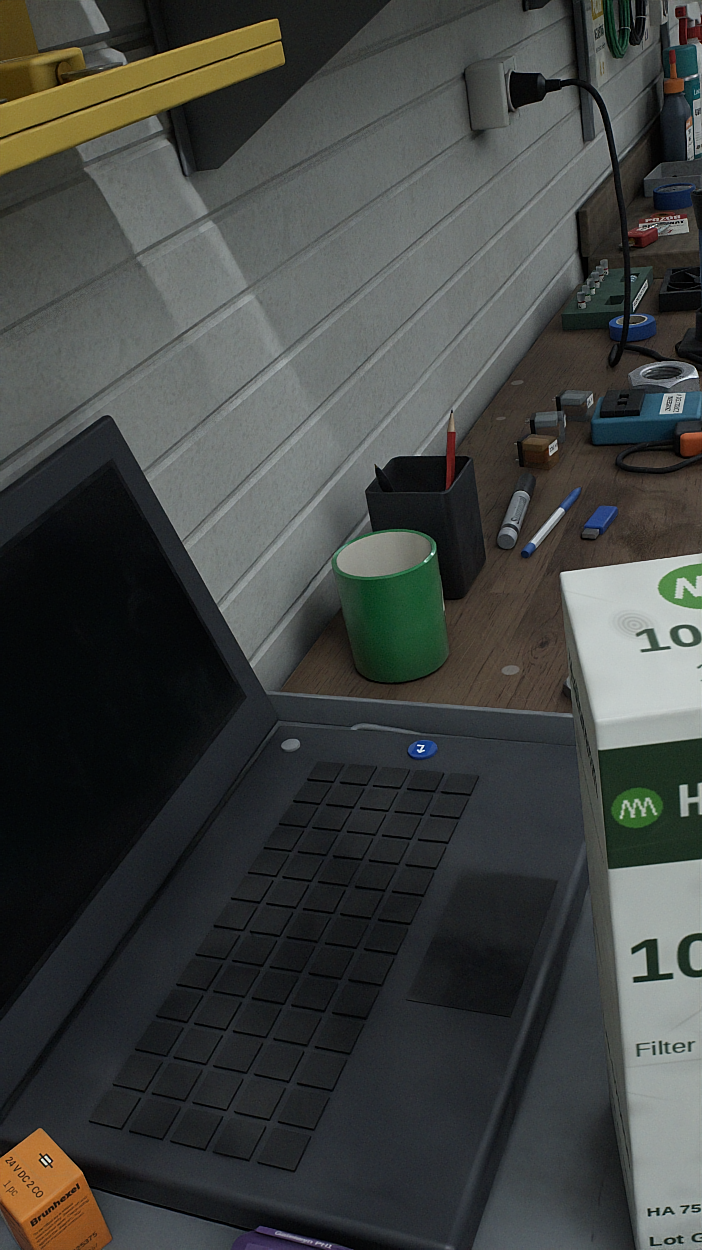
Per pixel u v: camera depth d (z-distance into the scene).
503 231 1.480
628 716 0.325
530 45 1.547
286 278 0.962
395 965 0.583
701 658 0.342
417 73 1.196
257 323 0.922
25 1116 0.544
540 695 0.891
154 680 0.688
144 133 0.773
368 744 0.745
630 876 0.353
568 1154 0.508
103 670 0.656
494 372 1.467
